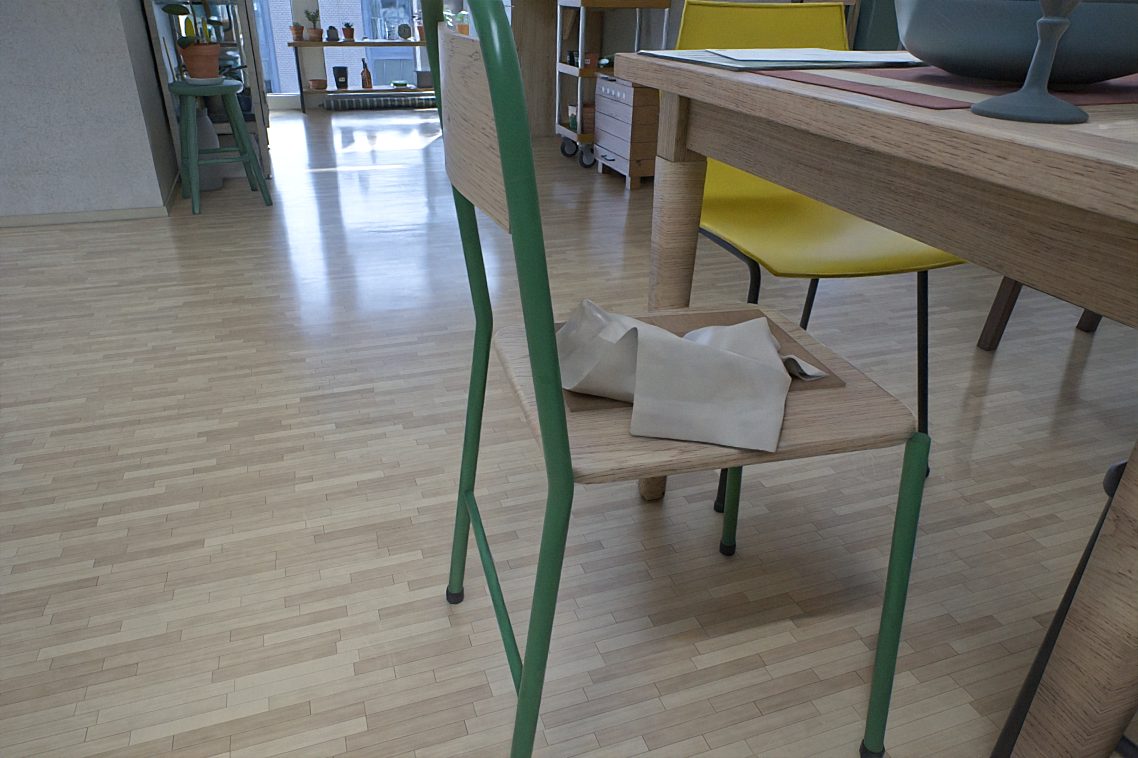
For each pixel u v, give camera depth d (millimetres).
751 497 1395
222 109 3410
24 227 2778
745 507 1367
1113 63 704
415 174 3661
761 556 1250
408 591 1163
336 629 1092
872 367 1885
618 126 3441
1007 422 1657
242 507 1339
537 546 1262
